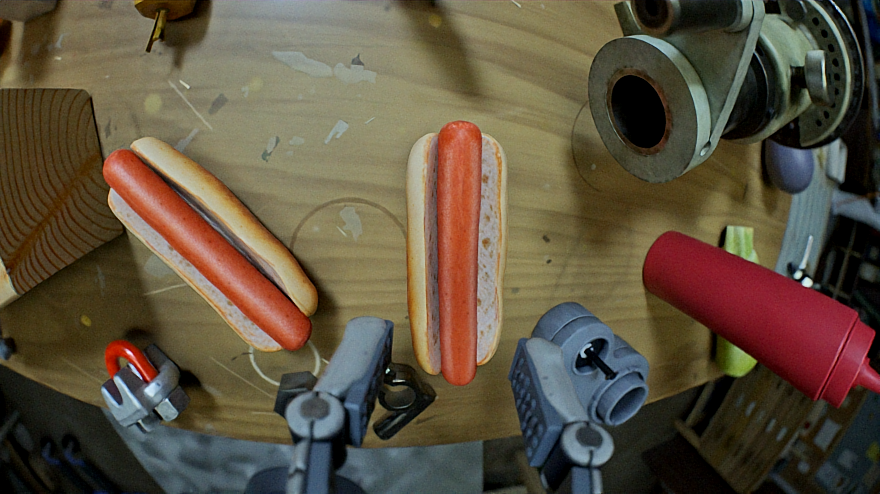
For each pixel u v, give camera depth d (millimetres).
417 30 145
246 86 134
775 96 89
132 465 1022
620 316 229
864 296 840
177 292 153
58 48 88
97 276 136
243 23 124
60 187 86
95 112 112
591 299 216
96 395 153
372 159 159
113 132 119
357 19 137
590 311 219
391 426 191
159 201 109
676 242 198
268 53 132
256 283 131
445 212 141
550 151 178
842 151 318
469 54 153
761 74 86
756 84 91
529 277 198
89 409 889
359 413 62
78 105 97
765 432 1103
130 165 101
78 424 887
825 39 75
